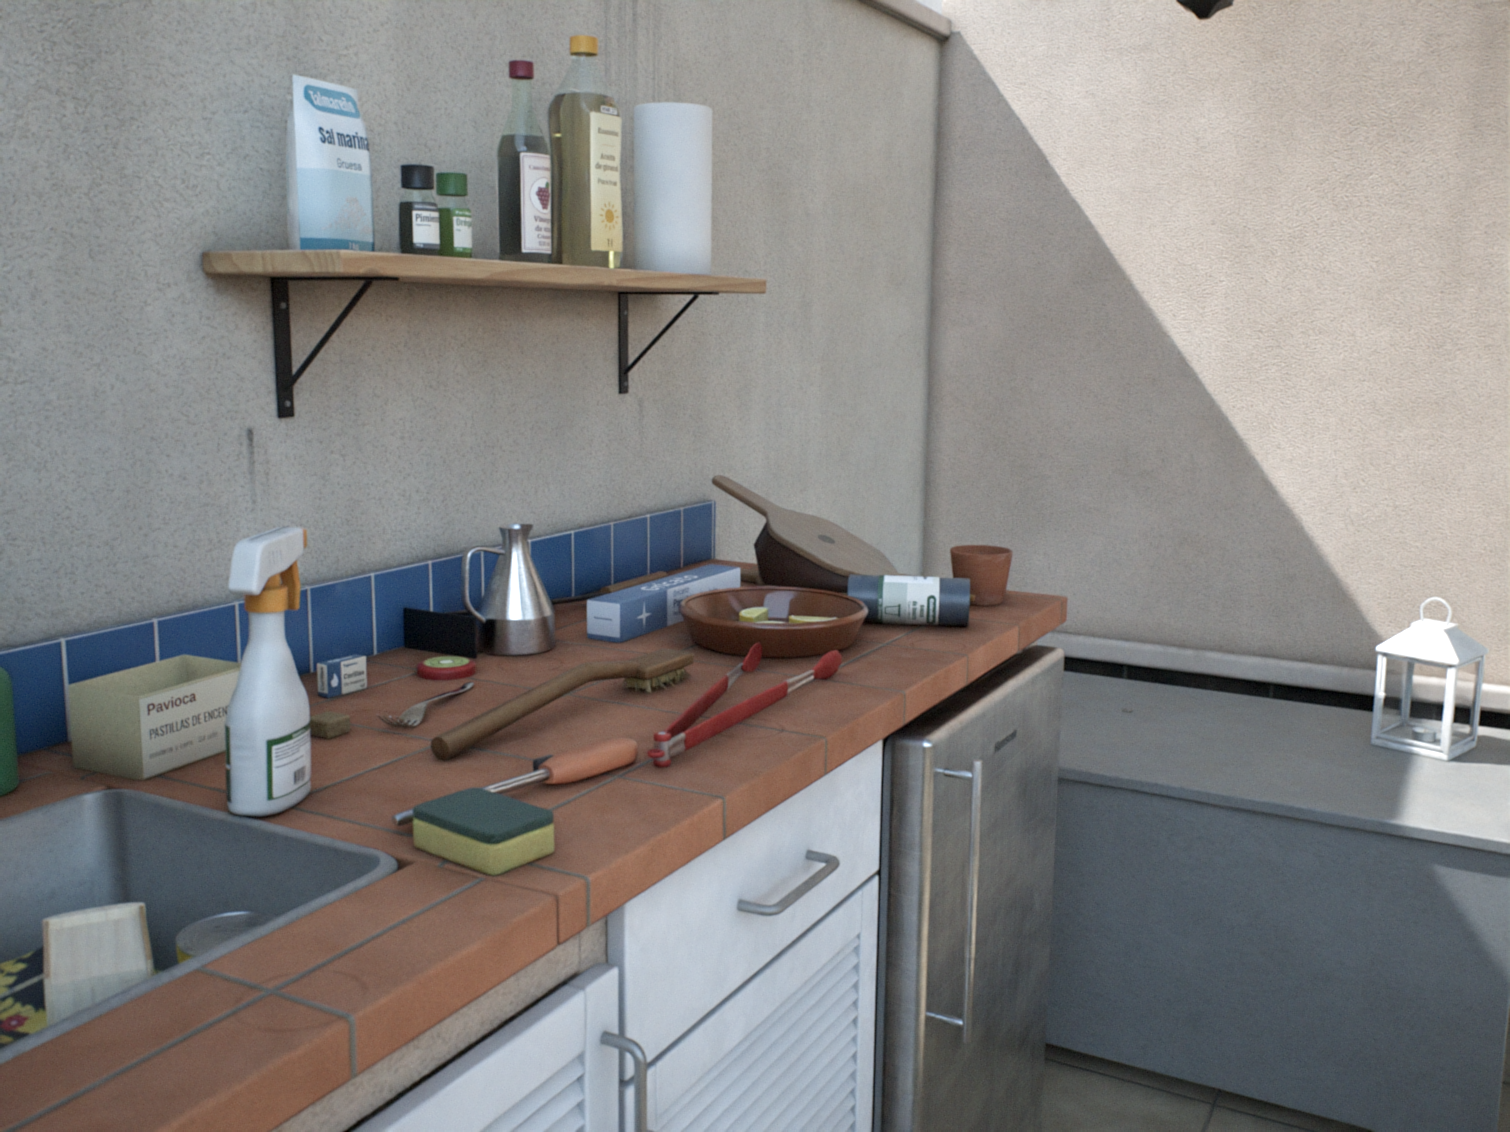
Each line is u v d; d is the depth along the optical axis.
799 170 2.541
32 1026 0.989
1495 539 2.691
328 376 1.583
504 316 1.845
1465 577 2.725
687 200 1.945
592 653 1.694
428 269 1.435
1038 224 3.021
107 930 0.942
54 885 1.156
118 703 1.214
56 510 1.305
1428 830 2.116
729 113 2.305
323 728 1.339
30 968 1.031
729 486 2.170
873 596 1.848
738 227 2.365
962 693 1.758
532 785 1.215
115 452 1.353
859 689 1.544
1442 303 2.677
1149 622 3.028
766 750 1.321
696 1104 1.251
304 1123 0.844
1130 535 3.021
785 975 1.378
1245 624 2.933
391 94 1.631
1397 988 2.181
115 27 1.315
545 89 1.878
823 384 2.710
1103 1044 2.425
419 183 1.523
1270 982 2.273
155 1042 0.785
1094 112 2.933
